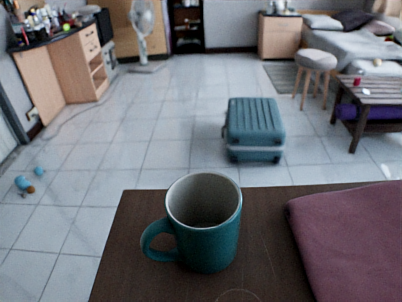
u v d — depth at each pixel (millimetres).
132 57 3160
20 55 1699
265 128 1437
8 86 1642
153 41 3020
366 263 265
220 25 3067
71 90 2277
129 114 2109
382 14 2724
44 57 1989
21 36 1554
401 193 332
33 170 1596
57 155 1716
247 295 262
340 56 1939
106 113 2155
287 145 1661
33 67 1854
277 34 2740
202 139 1764
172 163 1582
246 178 1444
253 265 290
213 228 224
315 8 3147
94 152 1717
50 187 1459
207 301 259
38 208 1325
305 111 1998
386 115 1520
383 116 1526
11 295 934
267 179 1428
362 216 318
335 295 239
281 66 2806
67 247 1126
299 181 1398
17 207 1333
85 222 1245
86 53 2090
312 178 1409
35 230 1204
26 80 1778
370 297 235
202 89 2405
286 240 313
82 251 1109
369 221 311
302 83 2421
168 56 3232
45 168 1607
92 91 2287
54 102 2166
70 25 1944
